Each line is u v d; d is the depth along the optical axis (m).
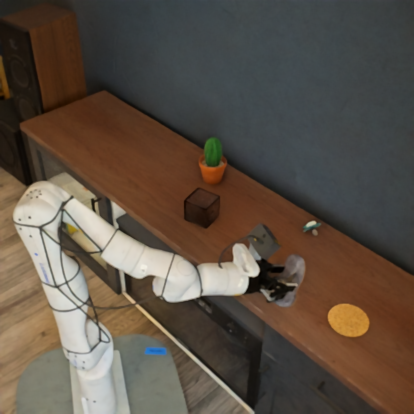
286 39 1.672
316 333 1.387
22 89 2.316
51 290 1.217
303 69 1.672
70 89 2.391
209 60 1.973
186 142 2.056
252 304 1.460
